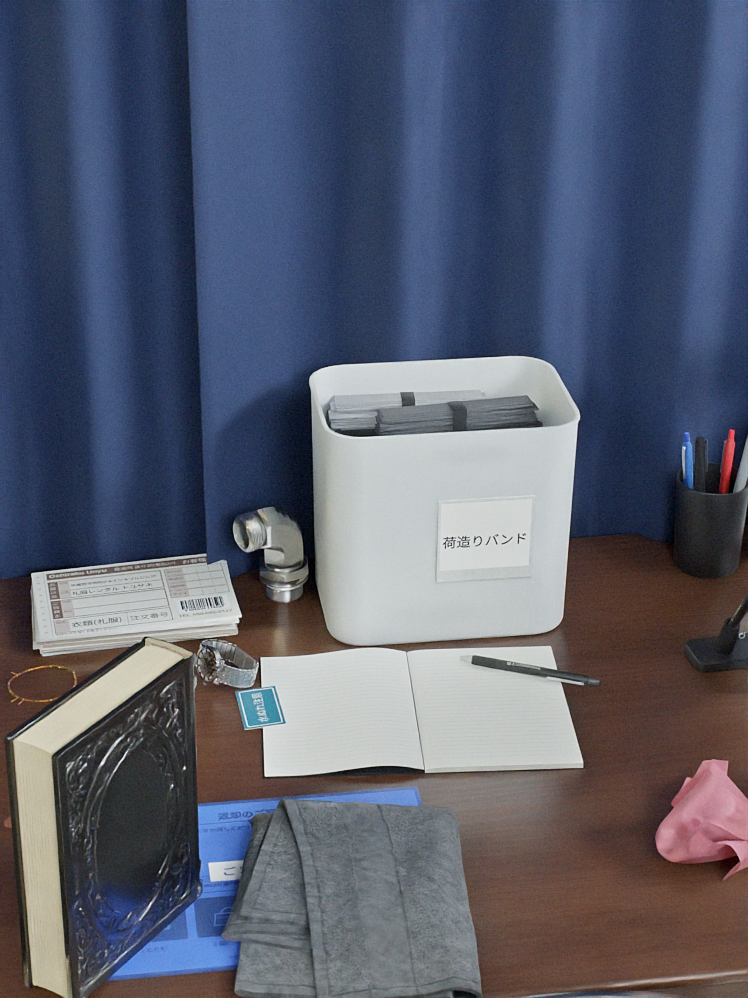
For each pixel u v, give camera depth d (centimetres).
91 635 213.4
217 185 207.7
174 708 165.6
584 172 217.5
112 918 165.8
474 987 164.9
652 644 216.4
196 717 203.1
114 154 208.2
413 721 201.8
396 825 181.1
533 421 218.4
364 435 217.3
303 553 236.5
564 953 171.3
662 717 203.7
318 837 181.0
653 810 189.6
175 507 231.9
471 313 227.2
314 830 181.5
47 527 230.5
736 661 211.3
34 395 223.1
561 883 179.8
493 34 212.1
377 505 207.4
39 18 201.1
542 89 210.2
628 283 227.1
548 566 213.9
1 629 218.2
